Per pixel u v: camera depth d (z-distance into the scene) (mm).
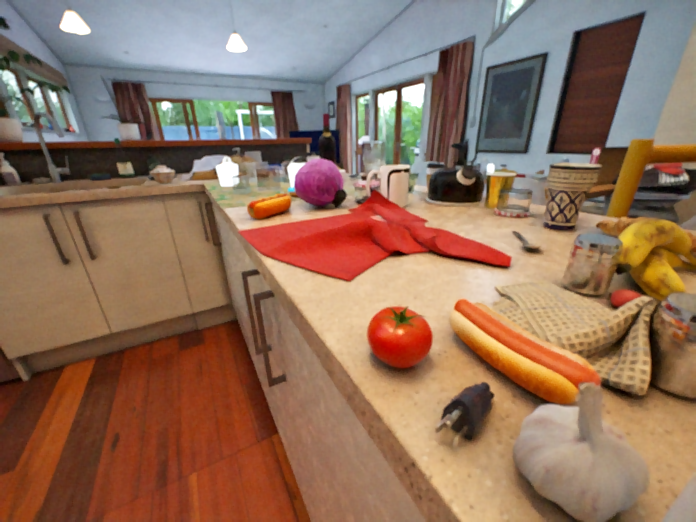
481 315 275
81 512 946
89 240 1405
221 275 1767
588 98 3196
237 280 1204
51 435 1200
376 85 6164
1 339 1370
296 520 915
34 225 1295
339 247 550
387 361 247
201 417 1266
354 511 403
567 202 611
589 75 3153
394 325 249
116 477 1043
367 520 361
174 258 1611
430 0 4593
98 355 1647
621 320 245
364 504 358
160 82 6389
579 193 597
